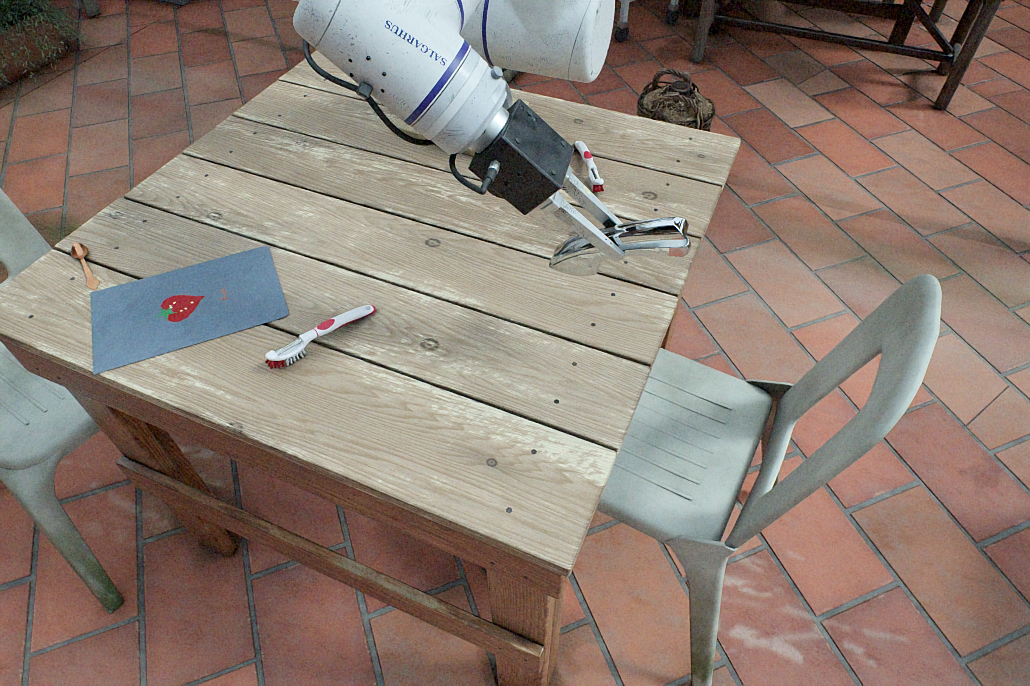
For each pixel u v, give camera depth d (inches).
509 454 31.81
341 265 40.56
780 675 54.54
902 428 70.04
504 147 26.60
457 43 25.23
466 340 36.51
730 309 81.36
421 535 34.04
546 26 40.30
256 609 58.16
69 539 52.36
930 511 63.90
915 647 55.90
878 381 35.31
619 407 33.56
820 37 116.76
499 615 40.70
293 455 31.92
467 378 34.80
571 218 29.00
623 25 124.60
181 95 115.02
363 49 24.11
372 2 23.52
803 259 87.17
